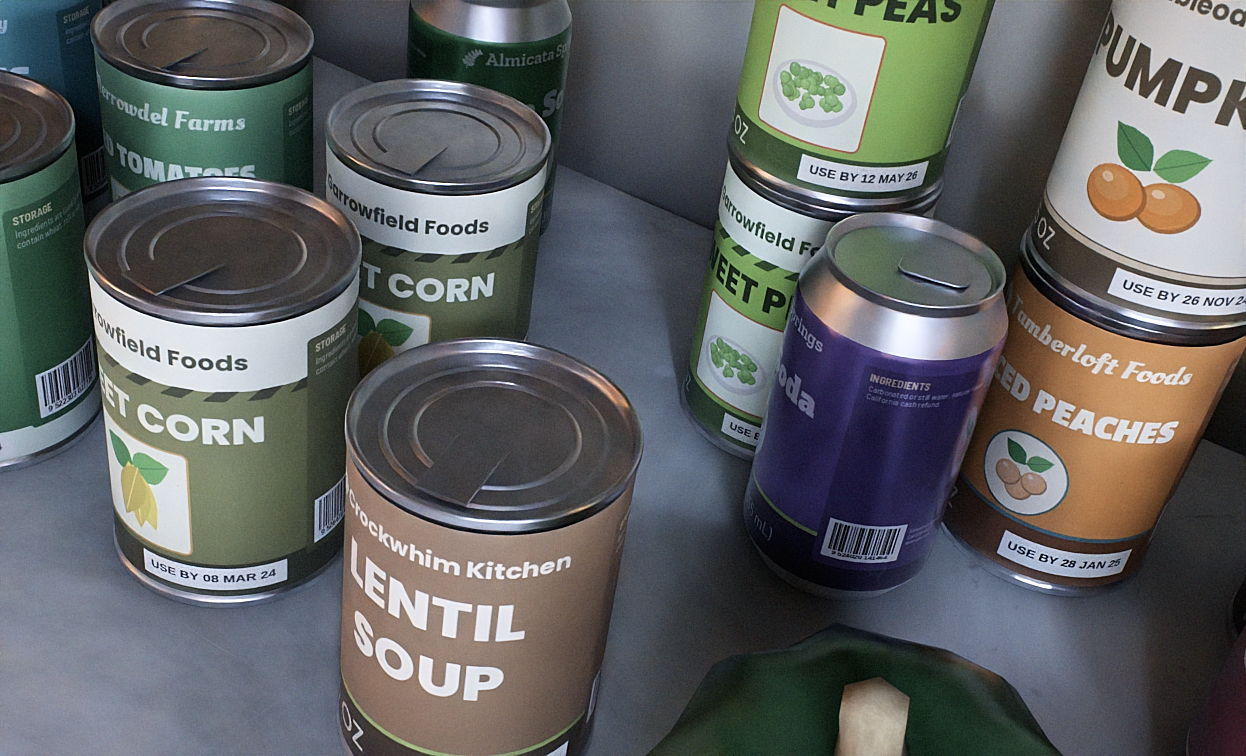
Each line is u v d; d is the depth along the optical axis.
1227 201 0.419
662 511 0.521
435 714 0.382
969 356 0.432
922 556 0.488
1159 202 0.425
